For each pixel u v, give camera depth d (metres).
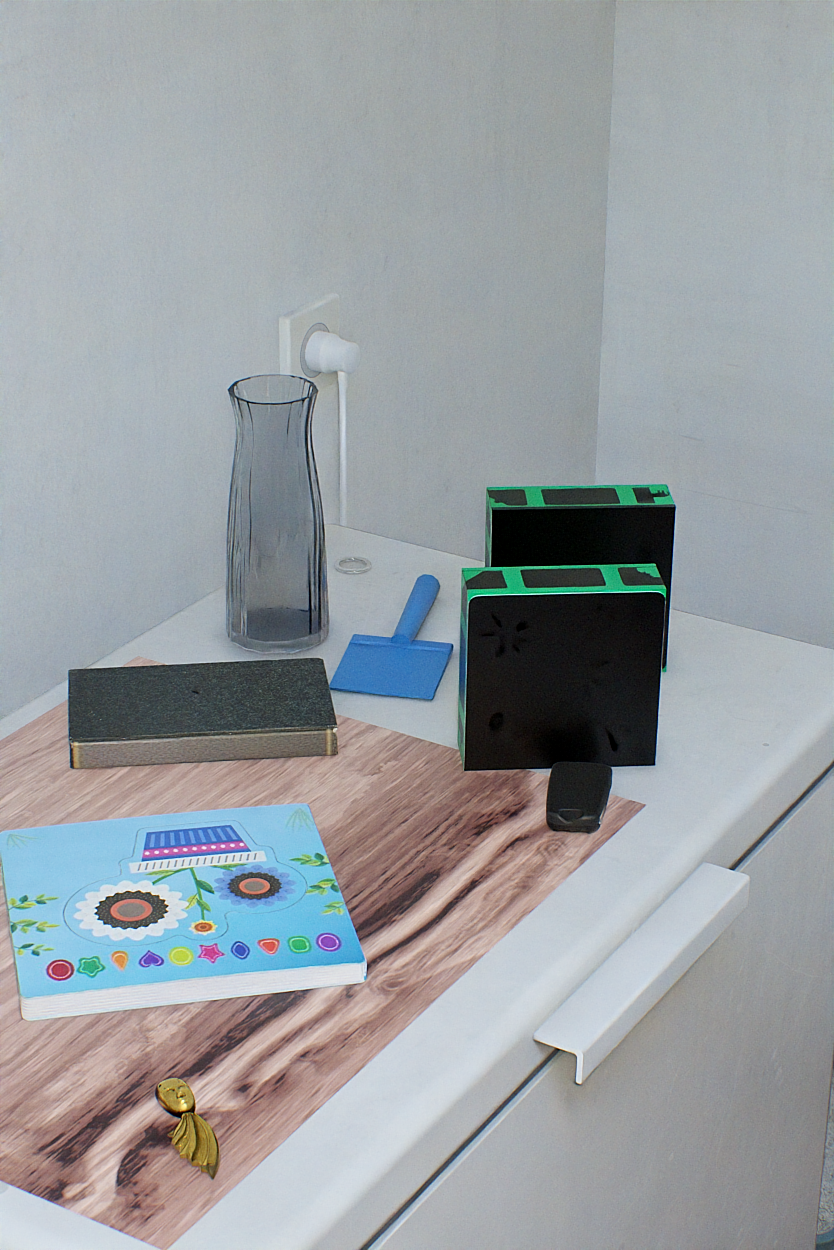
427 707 1.868
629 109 2.706
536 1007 1.523
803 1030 2.002
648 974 1.581
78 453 2.036
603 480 2.896
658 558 1.883
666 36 2.652
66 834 1.658
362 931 1.587
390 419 2.460
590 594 1.728
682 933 1.625
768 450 2.769
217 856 1.635
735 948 1.816
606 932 1.597
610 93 2.706
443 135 2.421
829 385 2.701
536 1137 1.574
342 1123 1.408
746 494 2.804
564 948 1.573
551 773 1.740
